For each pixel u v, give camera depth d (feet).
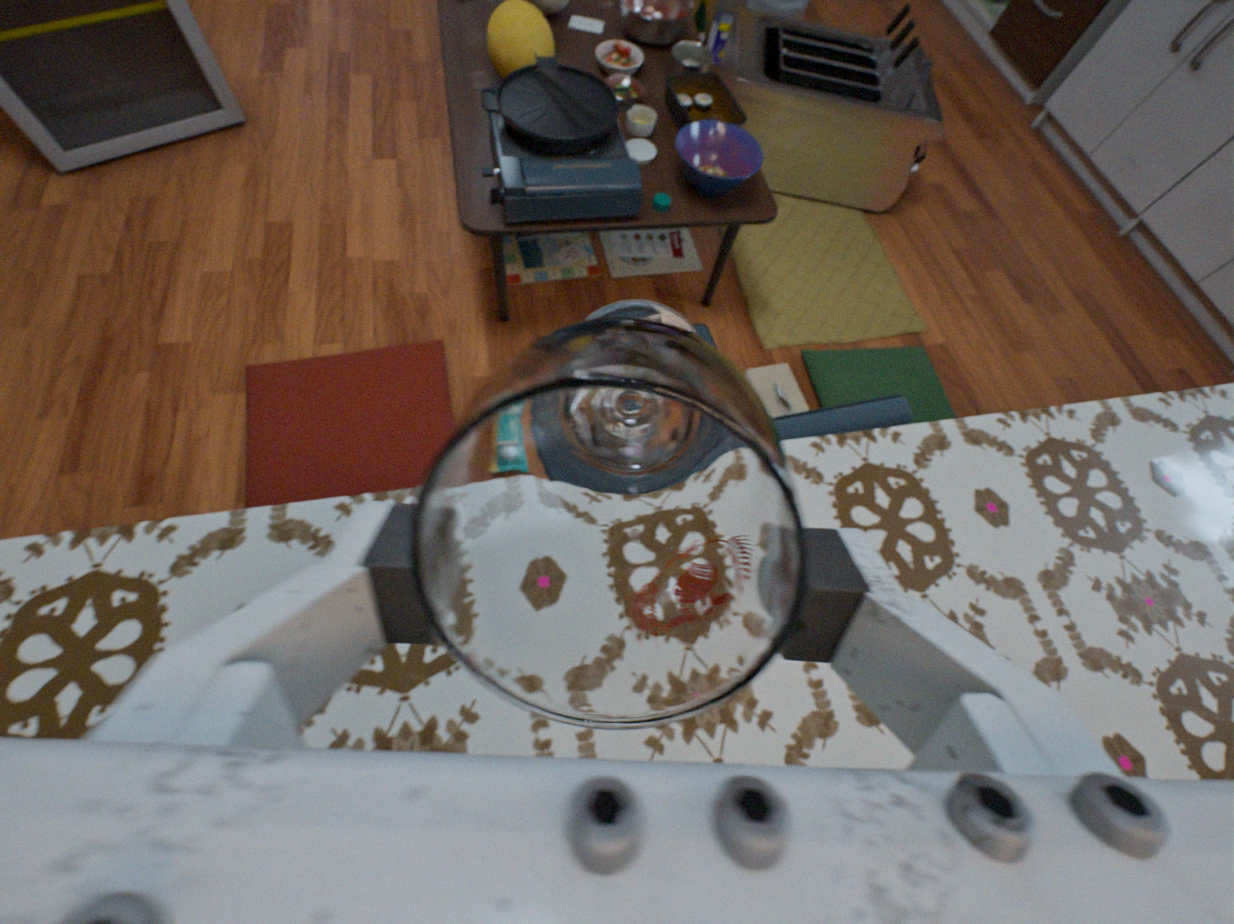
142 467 3.551
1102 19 6.103
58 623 1.080
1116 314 5.349
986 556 1.390
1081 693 1.260
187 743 0.171
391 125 5.340
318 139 5.130
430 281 4.524
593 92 3.555
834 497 1.415
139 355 3.908
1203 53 5.054
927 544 1.386
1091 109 6.016
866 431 1.522
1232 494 1.574
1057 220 5.925
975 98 6.873
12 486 3.402
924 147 5.191
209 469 3.597
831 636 0.279
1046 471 1.533
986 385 4.733
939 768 0.216
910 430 1.541
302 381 3.775
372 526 0.271
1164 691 1.286
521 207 3.309
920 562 1.361
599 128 3.401
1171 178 5.400
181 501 3.483
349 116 5.327
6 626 1.068
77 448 3.556
